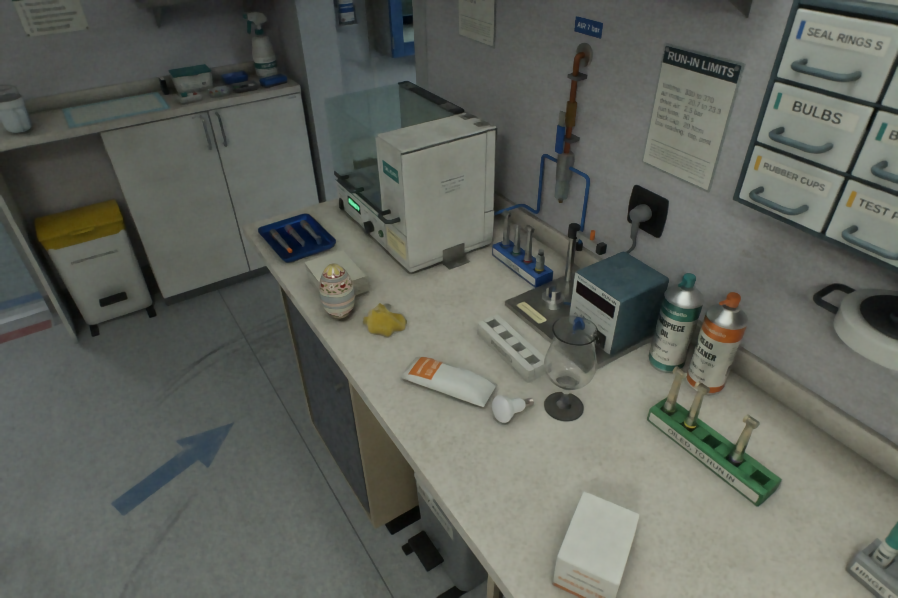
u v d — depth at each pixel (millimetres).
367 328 1224
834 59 663
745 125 939
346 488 1968
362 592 1690
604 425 1009
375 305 1286
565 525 860
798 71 670
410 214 1279
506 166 1526
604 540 765
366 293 1321
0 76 2201
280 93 2500
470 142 1268
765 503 884
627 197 1206
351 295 1207
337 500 1931
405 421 1022
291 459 2066
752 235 996
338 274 1176
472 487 914
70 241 2413
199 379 2389
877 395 908
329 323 1239
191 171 2471
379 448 1572
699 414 1025
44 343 2581
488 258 1427
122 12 2305
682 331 1043
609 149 1203
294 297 1314
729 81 932
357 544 1808
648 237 1195
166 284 2662
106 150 2276
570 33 1185
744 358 1076
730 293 969
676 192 1098
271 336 2595
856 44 639
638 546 833
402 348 1173
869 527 851
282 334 2605
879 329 749
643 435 990
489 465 947
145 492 1967
